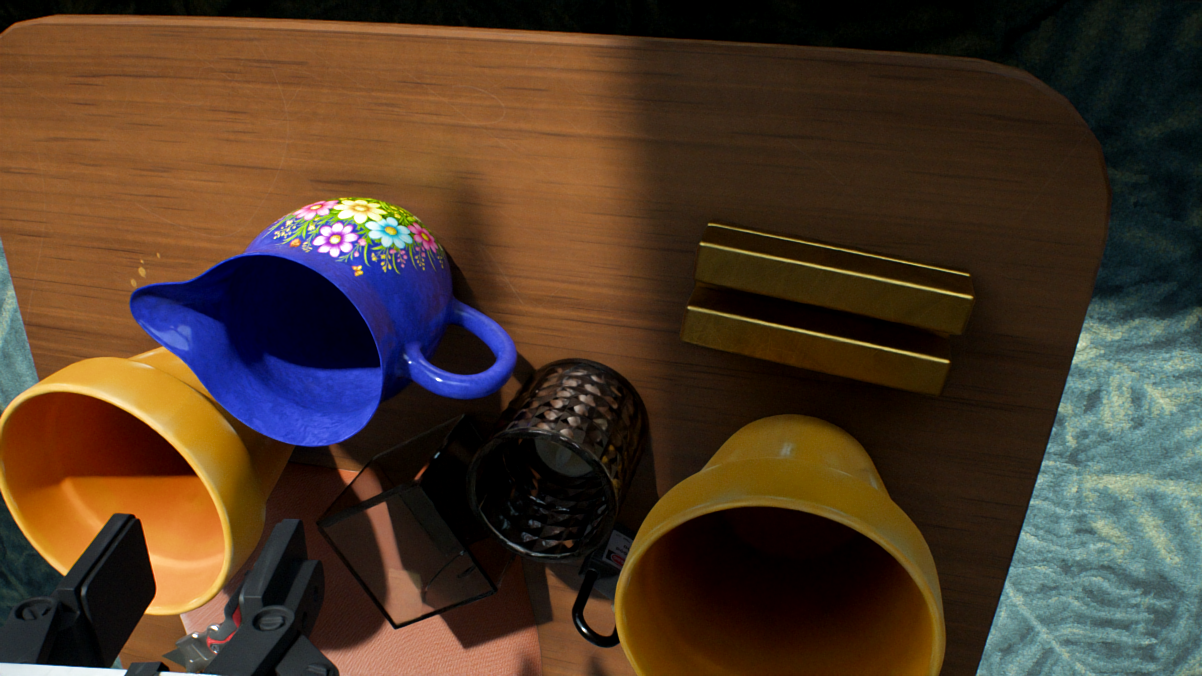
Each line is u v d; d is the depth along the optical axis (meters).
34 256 0.598
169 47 0.505
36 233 0.588
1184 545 1.262
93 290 0.598
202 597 0.515
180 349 0.443
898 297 0.430
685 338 0.467
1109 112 1.043
